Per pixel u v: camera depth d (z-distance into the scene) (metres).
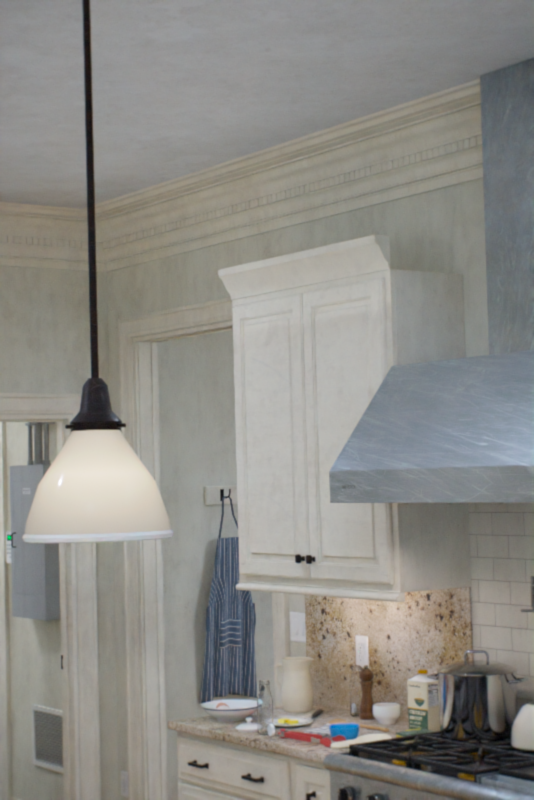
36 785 7.930
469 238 5.316
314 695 5.980
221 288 6.569
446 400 4.752
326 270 5.405
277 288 5.670
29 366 7.113
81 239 7.233
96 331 2.491
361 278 5.280
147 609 7.101
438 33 4.358
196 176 6.261
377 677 5.670
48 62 4.548
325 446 5.405
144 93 4.939
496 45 4.498
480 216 5.272
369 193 5.733
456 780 4.365
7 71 4.635
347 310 5.309
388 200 5.649
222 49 4.458
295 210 6.104
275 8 4.083
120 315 7.266
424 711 5.266
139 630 7.104
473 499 4.411
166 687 7.428
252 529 5.766
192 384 7.608
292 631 6.122
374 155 5.630
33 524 2.416
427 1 4.061
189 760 5.566
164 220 6.825
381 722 5.447
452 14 4.182
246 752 5.286
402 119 5.351
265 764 5.188
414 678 5.313
